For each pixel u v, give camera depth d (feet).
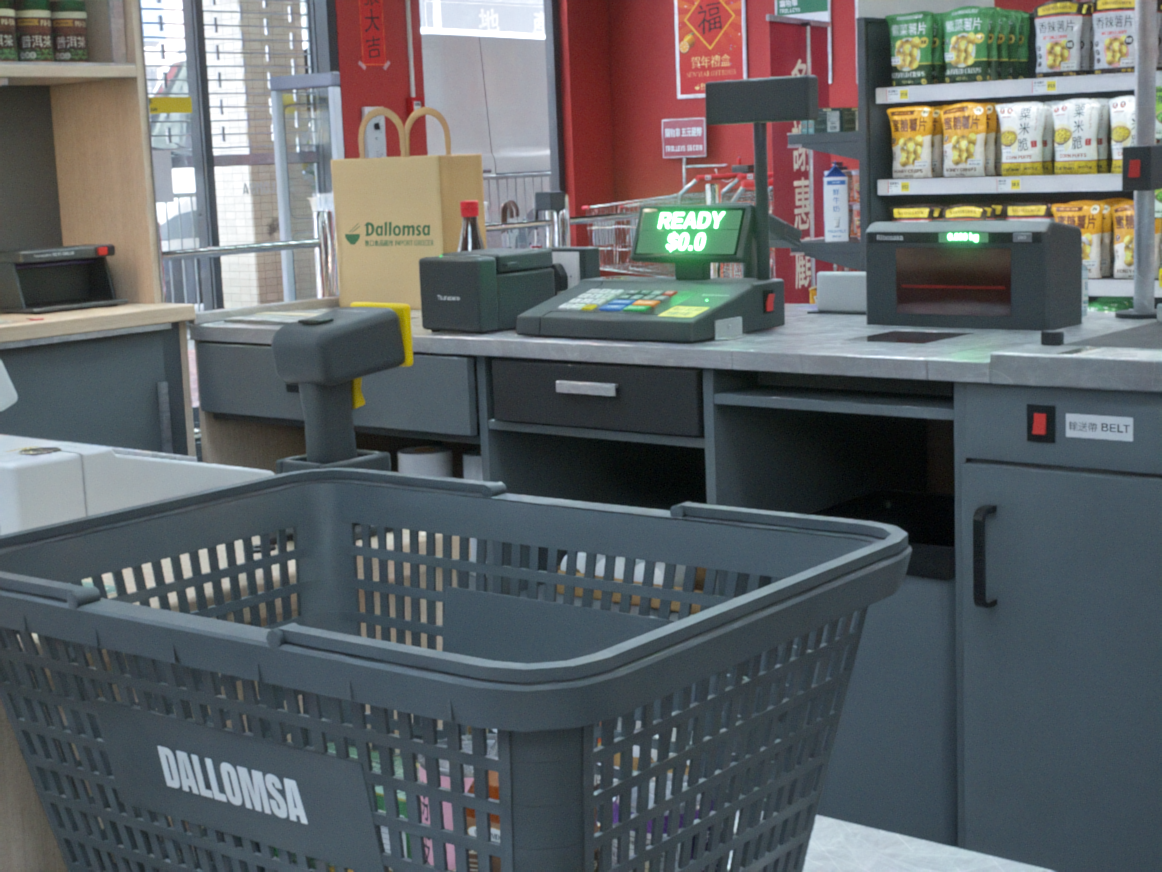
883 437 10.288
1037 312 9.110
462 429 10.052
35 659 3.440
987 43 17.233
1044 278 9.063
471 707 2.655
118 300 11.488
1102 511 7.703
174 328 11.445
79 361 10.873
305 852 3.117
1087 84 16.502
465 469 10.650
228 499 4.161
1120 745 7.804
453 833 2.862
